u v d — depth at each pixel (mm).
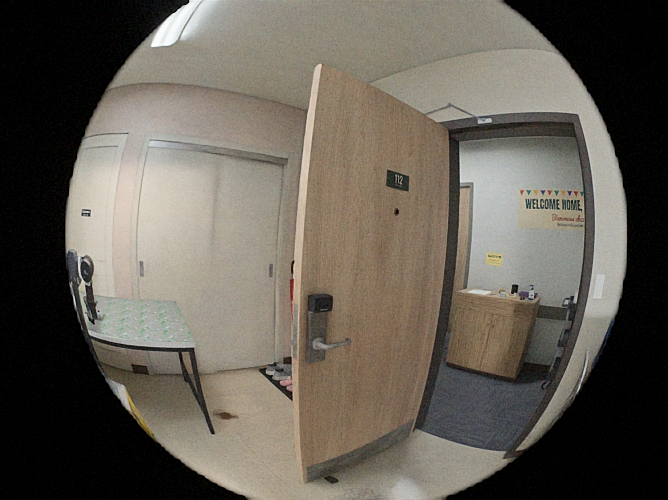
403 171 1273
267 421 1662
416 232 1353
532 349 2372
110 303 1373
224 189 2330
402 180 1264
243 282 2490
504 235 2829
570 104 888
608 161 717
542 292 2400
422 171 1369
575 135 938
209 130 2126
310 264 981
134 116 1591
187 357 2057
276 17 1179
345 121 1045
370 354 1201
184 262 2081
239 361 2450
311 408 1003
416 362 1450
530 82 1088
